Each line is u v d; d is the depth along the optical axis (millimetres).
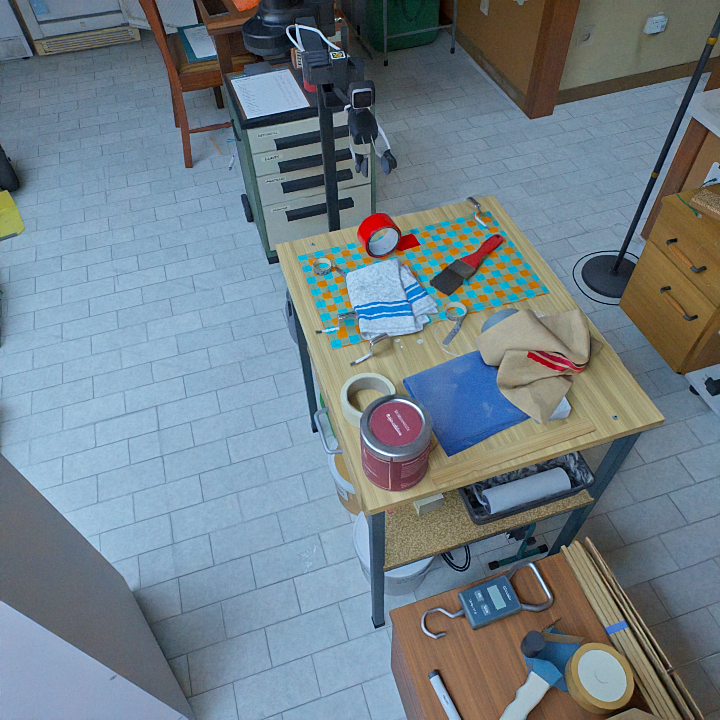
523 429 1031
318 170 2149
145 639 1360
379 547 1129
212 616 1578
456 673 1035
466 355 1115
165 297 2325
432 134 2979
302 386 2036
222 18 2113
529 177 2731
